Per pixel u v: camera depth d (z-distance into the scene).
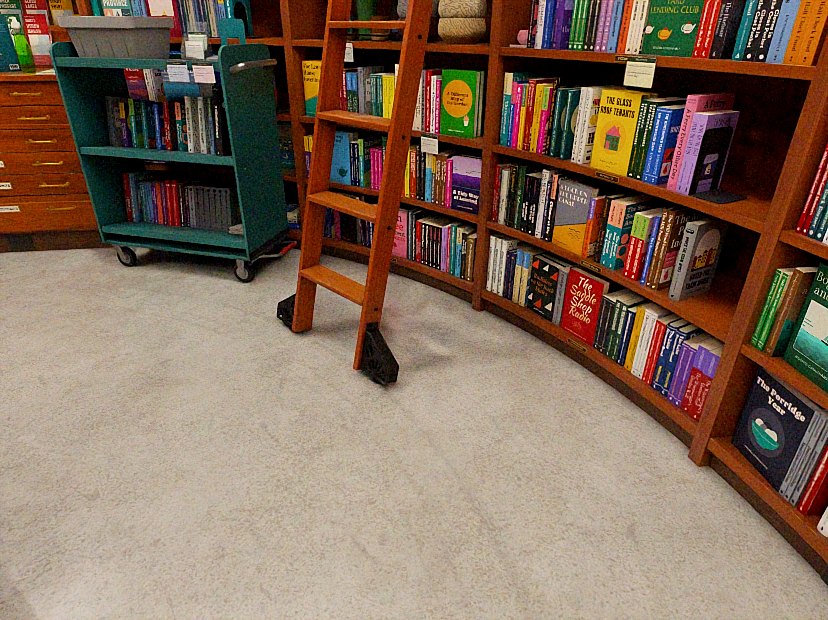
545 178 1.843
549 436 1.604
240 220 2.663
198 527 1.308
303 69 2.450
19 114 2.524
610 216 1.655
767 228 1.201
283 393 1.781
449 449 1.553
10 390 1.786
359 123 1.687
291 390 1.796
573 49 1.622
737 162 1.564
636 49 1.449
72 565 1.215
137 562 1.223
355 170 2.508
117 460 1.506
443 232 2.321
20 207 2.715
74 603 1.136
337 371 1.895
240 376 1.865
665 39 1.373
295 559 1.232
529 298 2.079
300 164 2.630
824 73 1.042
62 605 1.132
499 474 1.468
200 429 1.622
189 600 1.144
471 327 2.175
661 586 1.179
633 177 1.552
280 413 1.690
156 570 1.205
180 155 2.280
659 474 1.472
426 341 2.077
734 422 1.433
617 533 1.301
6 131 2.548
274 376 1.866
